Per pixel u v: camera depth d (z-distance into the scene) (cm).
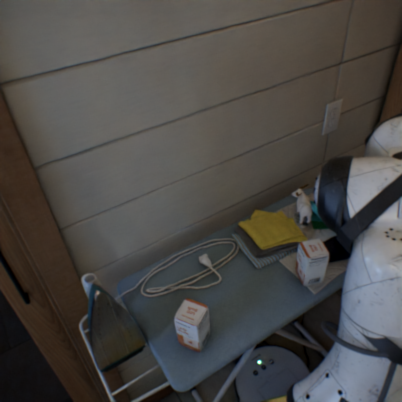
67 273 100.0
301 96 115.5
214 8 84.4
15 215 83.1
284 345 185.7
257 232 116.2
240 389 162.9
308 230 120.6
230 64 94.8
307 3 97.8
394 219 47.6
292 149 126.8
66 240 96.1
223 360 90.2
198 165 107.4
